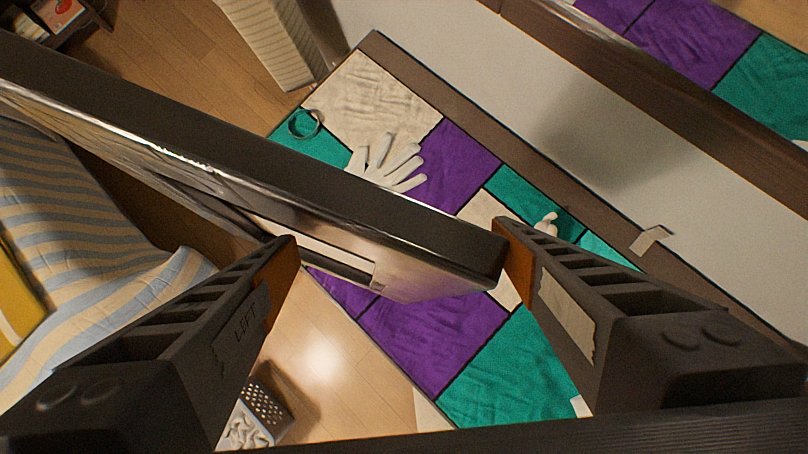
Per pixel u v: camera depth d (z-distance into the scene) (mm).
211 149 91
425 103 675
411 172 644
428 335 588
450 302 594
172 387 53
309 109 703
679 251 567
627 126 442
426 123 666
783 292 468
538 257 82
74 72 91
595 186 598
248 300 80
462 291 115
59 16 1752
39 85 89
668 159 435
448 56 618
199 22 1828
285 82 962
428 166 649
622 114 433
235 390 71
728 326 50
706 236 493
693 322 52
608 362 57
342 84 706
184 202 188
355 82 703
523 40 457
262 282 86
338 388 1375
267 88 1696
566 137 551
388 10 645
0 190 1009
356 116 688
